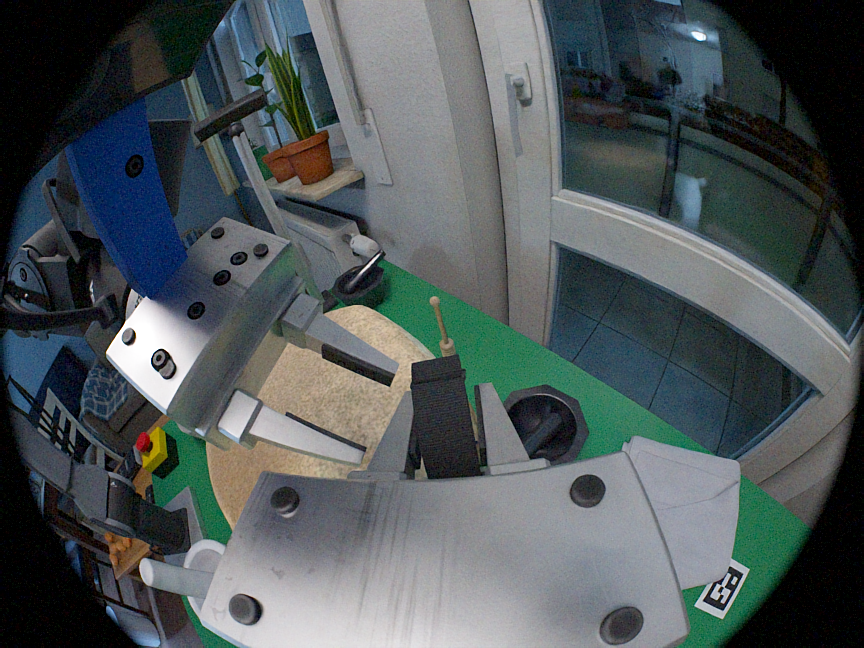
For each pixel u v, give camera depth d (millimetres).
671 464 233
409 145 501
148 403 1131
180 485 335
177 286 76
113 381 1090
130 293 71
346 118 570
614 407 318
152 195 57
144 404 1116
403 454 82
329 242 797
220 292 81
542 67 292
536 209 490
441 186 520
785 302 186
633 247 383
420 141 474
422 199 588
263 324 99
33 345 593
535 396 309
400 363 289
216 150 1133
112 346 56
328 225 849
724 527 143
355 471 75
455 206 530
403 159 542
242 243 94
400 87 404
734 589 84
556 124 355
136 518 183
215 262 86
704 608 94
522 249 583
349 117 560
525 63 295
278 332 109
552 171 420
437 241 650
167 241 70
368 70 414
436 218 597
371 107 490
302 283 115
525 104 357
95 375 989
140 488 606
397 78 392
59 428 121
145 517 197
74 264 58
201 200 1536
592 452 289
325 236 793
